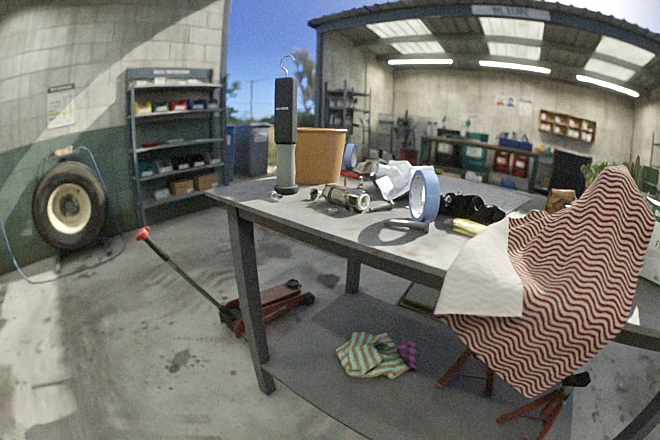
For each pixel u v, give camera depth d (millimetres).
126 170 2235
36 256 1508
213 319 1338
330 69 4588
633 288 178
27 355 657
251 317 770
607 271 206
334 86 4798
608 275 203
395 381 789
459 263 311
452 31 3604
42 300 1104
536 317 240
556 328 224
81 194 1657
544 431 387
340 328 1056
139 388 811
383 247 377
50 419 437
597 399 601
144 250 2021
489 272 290
